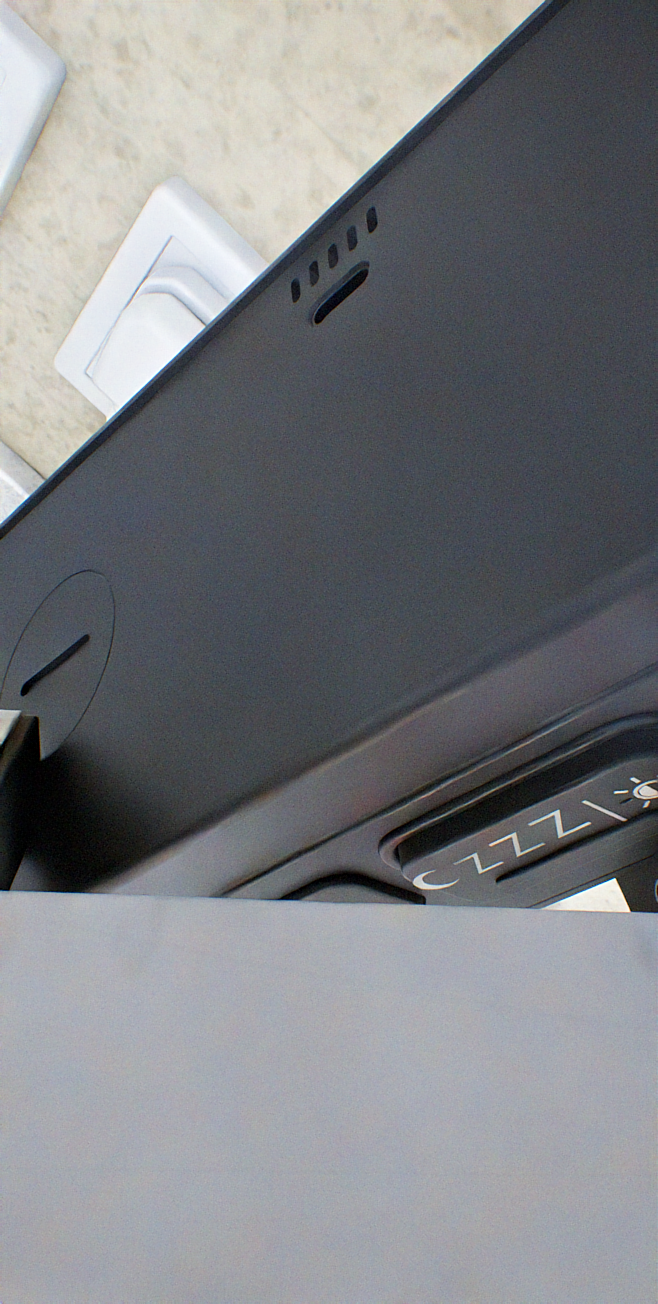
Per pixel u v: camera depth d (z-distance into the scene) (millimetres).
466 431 99
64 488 158
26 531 162
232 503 123
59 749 132
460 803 101
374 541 103
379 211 123
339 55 266
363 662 98
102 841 118
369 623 99
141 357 310
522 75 112
